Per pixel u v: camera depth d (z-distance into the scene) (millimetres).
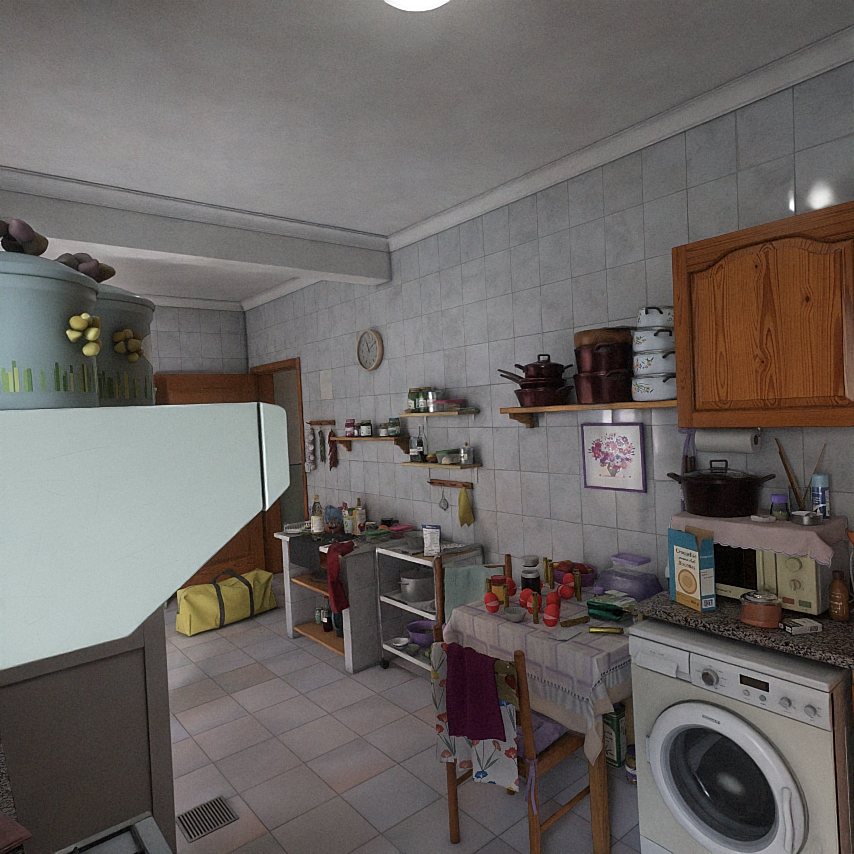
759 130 2305
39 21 1784
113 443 358
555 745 2102
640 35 1990
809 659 1759
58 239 2930
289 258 3692
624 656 2155
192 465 387
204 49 1945
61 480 341
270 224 3584
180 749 3005
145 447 369
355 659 3760
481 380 3547
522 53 2051
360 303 4508
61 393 410
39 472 334
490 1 1784
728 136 2392
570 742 2128
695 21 1935
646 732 2042
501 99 2347
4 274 386
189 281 5117
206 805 2554
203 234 3362
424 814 2428
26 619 330
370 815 2439
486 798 2506
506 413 3106
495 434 3482
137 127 2431
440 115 2448
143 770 2208
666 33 1988
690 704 1885
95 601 351
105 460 355
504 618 2485
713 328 2187
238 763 2854
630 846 2206
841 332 1884
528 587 2655
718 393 2185
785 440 2291
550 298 3117
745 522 2099
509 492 3421
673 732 1922
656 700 2005
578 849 2202
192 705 3458
